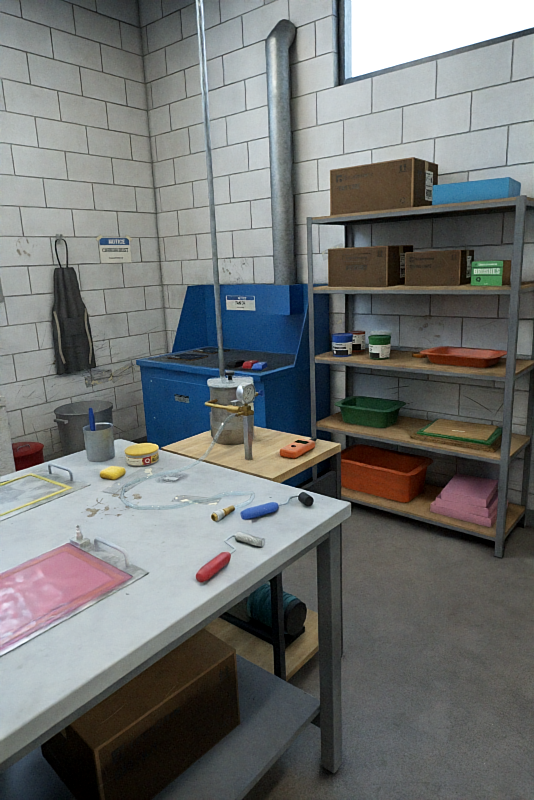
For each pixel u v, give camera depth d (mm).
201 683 1502
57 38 3868
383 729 1872
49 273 4027
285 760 1771
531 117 2789
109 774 1314
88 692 914
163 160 4520
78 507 1574
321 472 4007
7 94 3655
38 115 3829
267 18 3629
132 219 4521
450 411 3388
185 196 4436
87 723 1349
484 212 2996
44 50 3808
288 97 3537
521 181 2878
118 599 1129
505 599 2546
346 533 3218
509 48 2788
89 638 1014
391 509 3262
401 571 2807
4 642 1001
